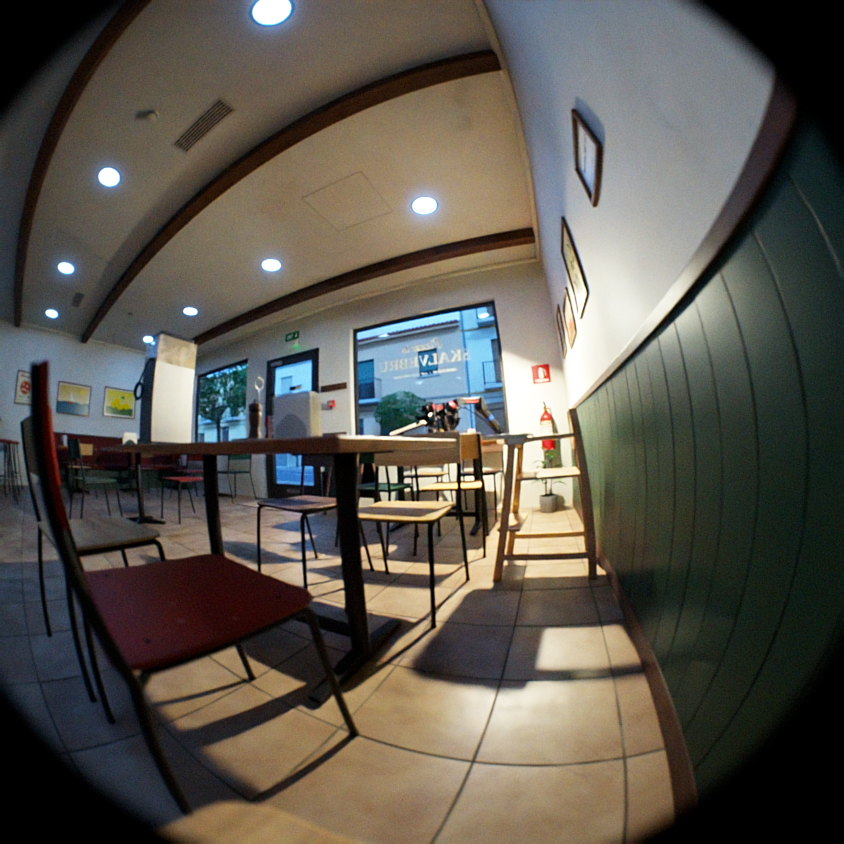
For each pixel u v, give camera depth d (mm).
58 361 3309
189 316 4169
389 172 2105
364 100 1294
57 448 3164
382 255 3355
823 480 104
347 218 2660
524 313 3412
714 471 377
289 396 996
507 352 3449
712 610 284
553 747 333
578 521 2280
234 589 471
